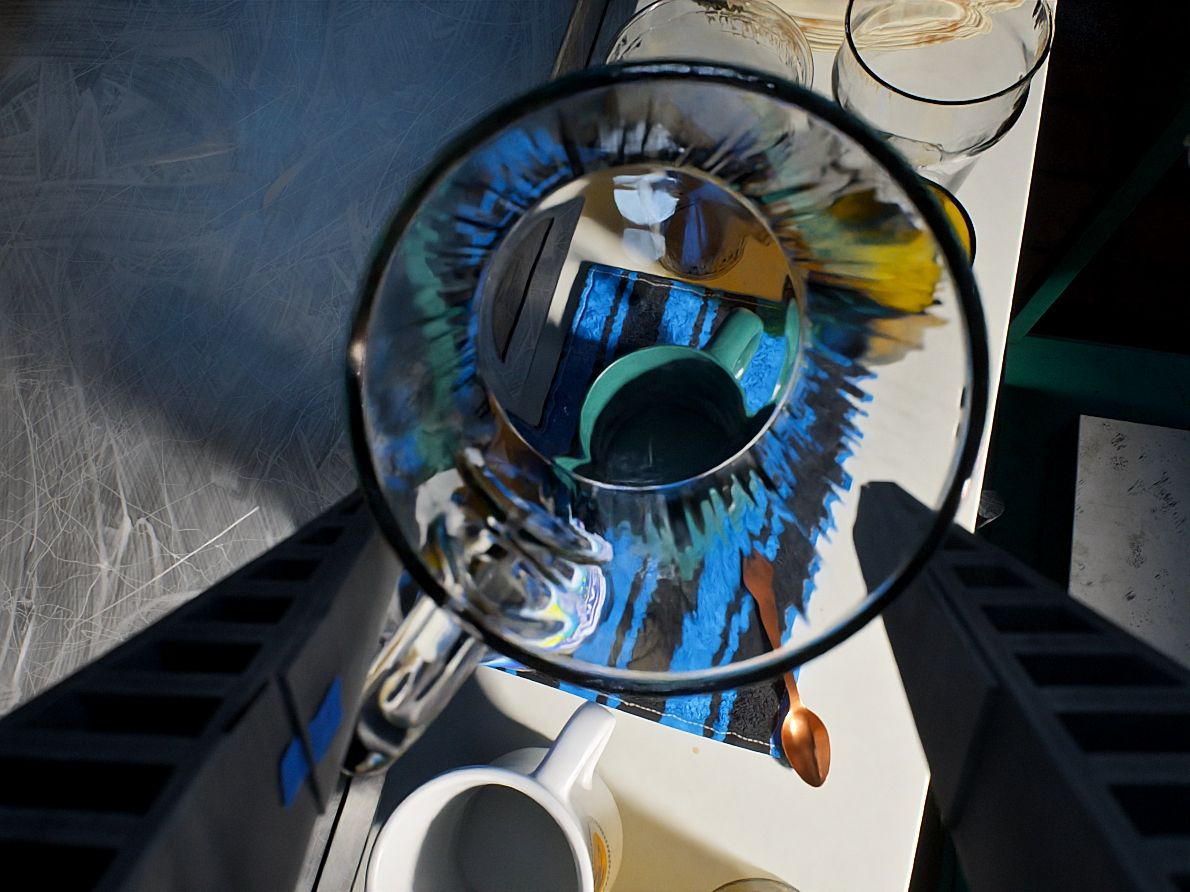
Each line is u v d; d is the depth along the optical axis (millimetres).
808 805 403
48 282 428
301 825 80
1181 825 62
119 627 405
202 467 426
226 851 65
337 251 461
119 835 57
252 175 460
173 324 437
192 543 419
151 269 440
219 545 421
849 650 421
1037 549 1067
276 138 466
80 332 427
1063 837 60
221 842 64
